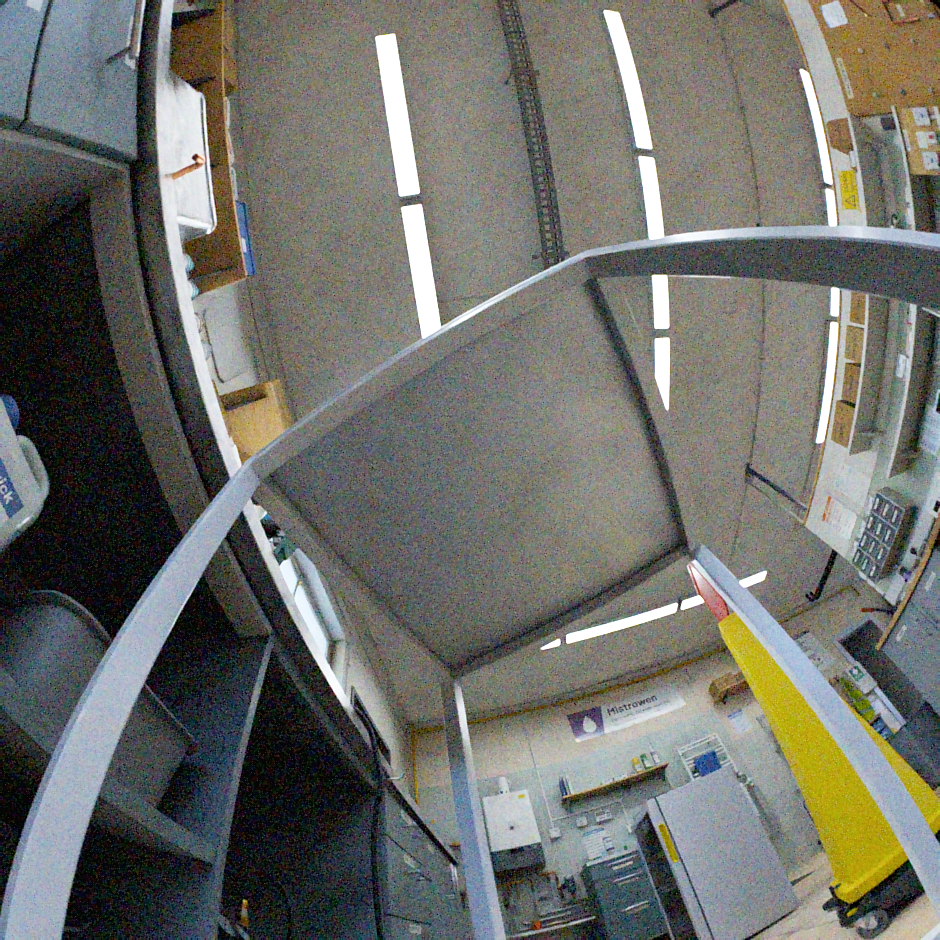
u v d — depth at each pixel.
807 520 2.373
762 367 2.617
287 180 1.741
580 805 2.945
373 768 0.860
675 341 2.481
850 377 1.586
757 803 2.404
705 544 3.376
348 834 0.756
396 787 0.914
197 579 0.272
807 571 3.950
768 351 2.577
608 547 0.577
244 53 1.219
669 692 3.858
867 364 1.443
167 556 0.525
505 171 1.885
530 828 2.609
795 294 2.363
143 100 0.230
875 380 1.496
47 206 0.223
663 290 2.241
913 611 1.126
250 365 1.943
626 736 3.524
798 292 2.355
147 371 0.384
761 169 1.870
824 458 2.122
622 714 3.766
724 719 3.357
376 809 0.607
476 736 3.848
